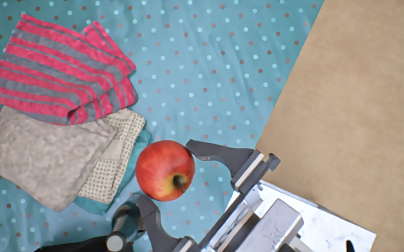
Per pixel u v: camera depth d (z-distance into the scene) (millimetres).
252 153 375
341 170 1441
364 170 1442
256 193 377
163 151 394
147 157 396
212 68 717
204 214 707
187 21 719
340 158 1443
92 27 701
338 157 1443
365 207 1437
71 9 718
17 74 682
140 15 719
